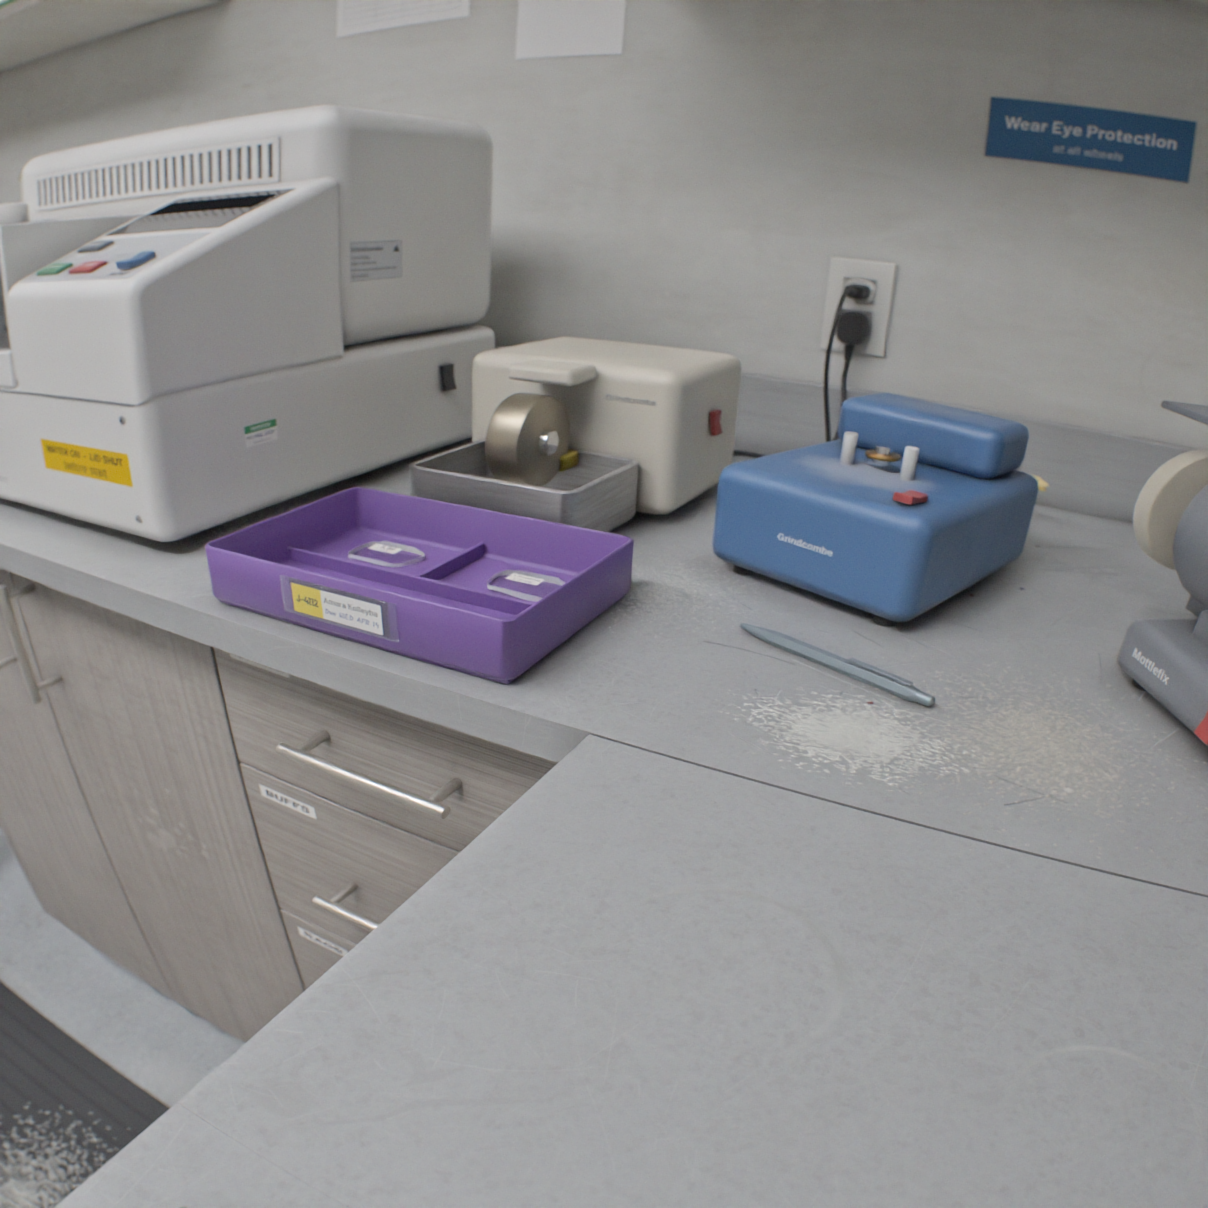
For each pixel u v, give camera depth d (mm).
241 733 678
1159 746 466
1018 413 888
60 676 797
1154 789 427
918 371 916
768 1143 245
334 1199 218
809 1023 293
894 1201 223
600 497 690
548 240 1033
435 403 901
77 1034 1112
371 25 987
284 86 1084
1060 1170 228
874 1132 248
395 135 718
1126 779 436
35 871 1137
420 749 584
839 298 913
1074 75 704
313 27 1022
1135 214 743
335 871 709
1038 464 881
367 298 764
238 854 778
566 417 731
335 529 689
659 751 454
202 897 868
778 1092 264
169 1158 223
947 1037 285
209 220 636
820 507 592
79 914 1125
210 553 569
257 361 677
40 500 716
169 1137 230
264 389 693
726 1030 290
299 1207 214
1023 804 416
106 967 1245
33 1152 907
